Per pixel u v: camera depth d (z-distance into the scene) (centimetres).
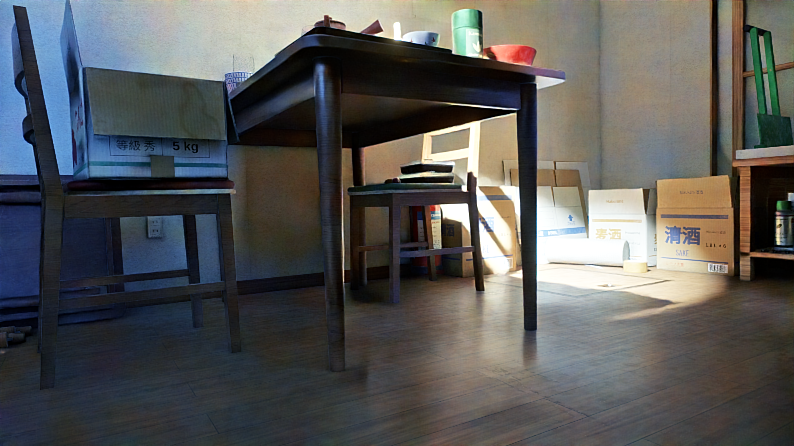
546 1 312.3
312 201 237.9
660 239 261.2
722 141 277.0
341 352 116.7
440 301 195.1
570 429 84.6
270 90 144.3
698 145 287.8
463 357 124.9
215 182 130.5
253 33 222.1
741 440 79.1
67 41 126.9
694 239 246.1
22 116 181.3
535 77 138.1
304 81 124.0
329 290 115.5
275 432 86.7
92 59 191.8
